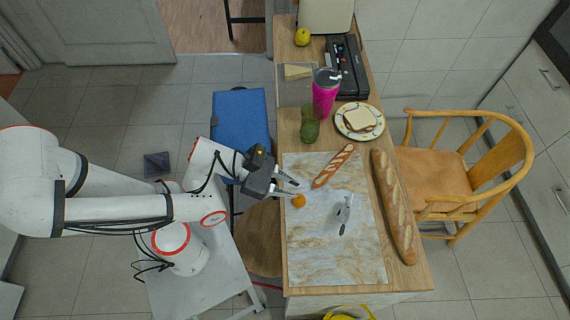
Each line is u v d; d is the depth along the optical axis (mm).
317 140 1177
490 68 2024
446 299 1715
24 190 560
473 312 1679
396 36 1790
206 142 806
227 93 1327
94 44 2581
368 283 894
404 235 924
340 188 1062
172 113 2462
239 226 1271
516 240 1895
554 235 1713
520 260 1829
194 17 3167
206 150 796
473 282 1763
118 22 2425
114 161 2217
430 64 1977
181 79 2672
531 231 1925
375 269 915
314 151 1149
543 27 1717
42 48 2655
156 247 877
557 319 1659
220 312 1683
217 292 1008
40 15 2343
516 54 1933
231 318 1487
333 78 1078
